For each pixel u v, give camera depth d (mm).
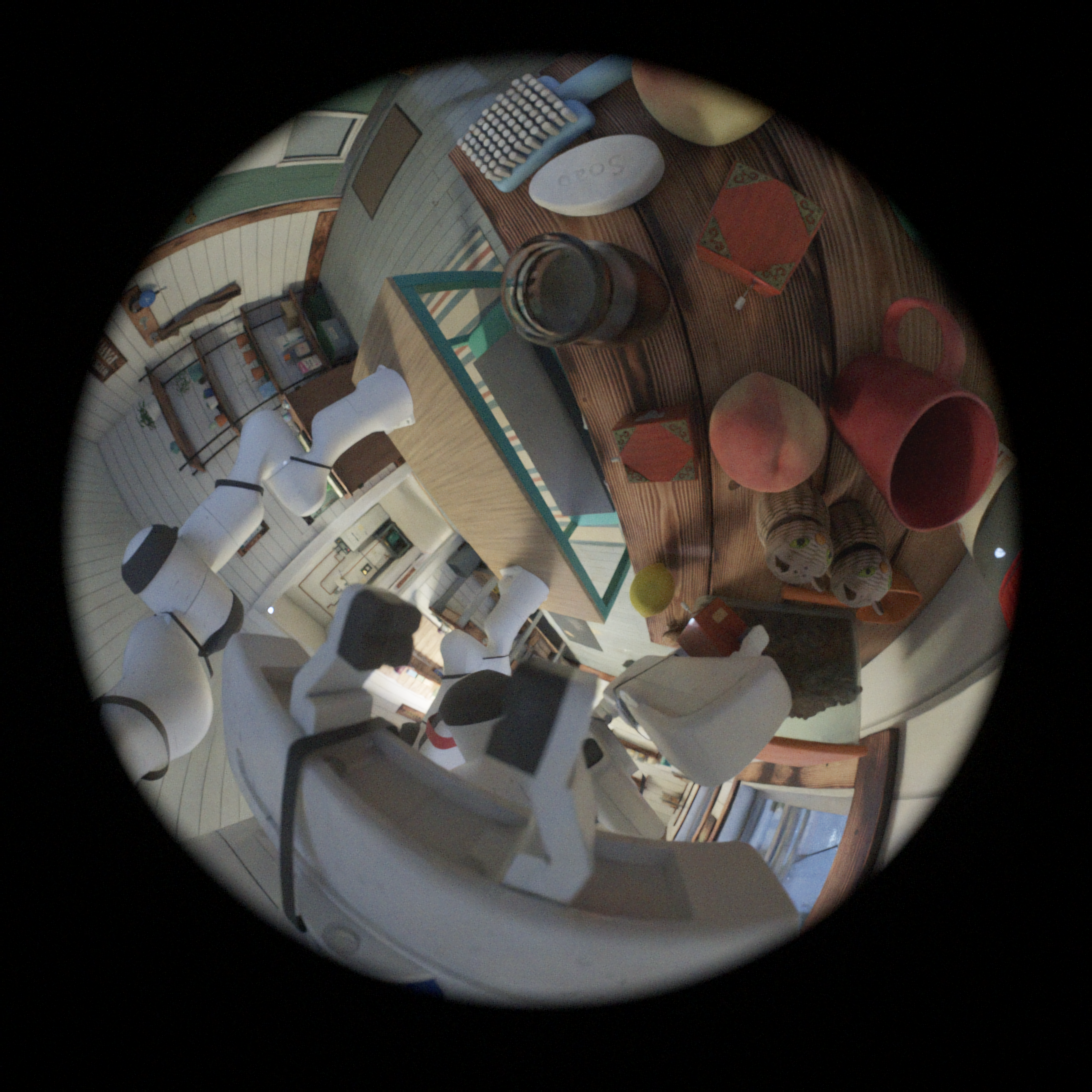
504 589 833
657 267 111
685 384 165
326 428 389
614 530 1470
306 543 1627
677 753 90
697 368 151
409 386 498
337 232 665
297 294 1015
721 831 397
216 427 899
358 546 3928
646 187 61
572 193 77
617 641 2633
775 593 236
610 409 218
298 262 722
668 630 389
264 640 59
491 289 792
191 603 126
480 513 734
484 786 115
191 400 657
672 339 146
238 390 981
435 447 619
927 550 71
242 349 896
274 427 299
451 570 2808
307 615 3440
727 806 470
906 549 92
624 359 178
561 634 3498
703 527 247
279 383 1256
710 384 153
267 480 324
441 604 2649
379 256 788
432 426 562
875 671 150
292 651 66
